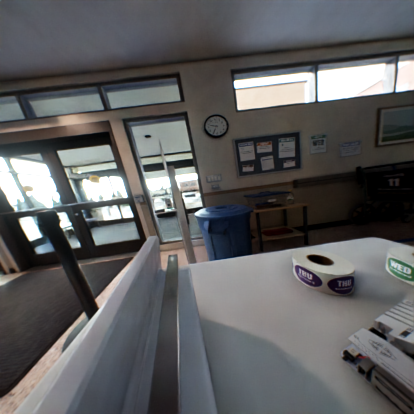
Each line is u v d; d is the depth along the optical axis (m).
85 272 1.477
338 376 0.122
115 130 1.454
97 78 1.349
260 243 1.409
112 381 0.053
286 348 0.147
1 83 1.316
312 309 0.186
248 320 0.183
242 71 1.426
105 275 1.359
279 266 0.288
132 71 1.353
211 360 0.145
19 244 1.734
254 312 0.193
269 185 1.667
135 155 1.540
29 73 1.268
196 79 1.397
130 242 1.828
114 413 0.053
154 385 0.053
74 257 0.718
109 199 1.629
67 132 1.430
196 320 0.104
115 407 0.054
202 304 0.218
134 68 1.349
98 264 1.632
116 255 1.840
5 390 0.563
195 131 1.500
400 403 0.096
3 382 0.589
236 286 0.248
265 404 0.112
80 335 0.194
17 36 0.995
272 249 1.440
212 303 0.218
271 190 1.686
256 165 1.602
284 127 1.542
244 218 1.030
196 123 1.483
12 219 1.680
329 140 1.600
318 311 0.182
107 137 1.547
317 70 1.462
